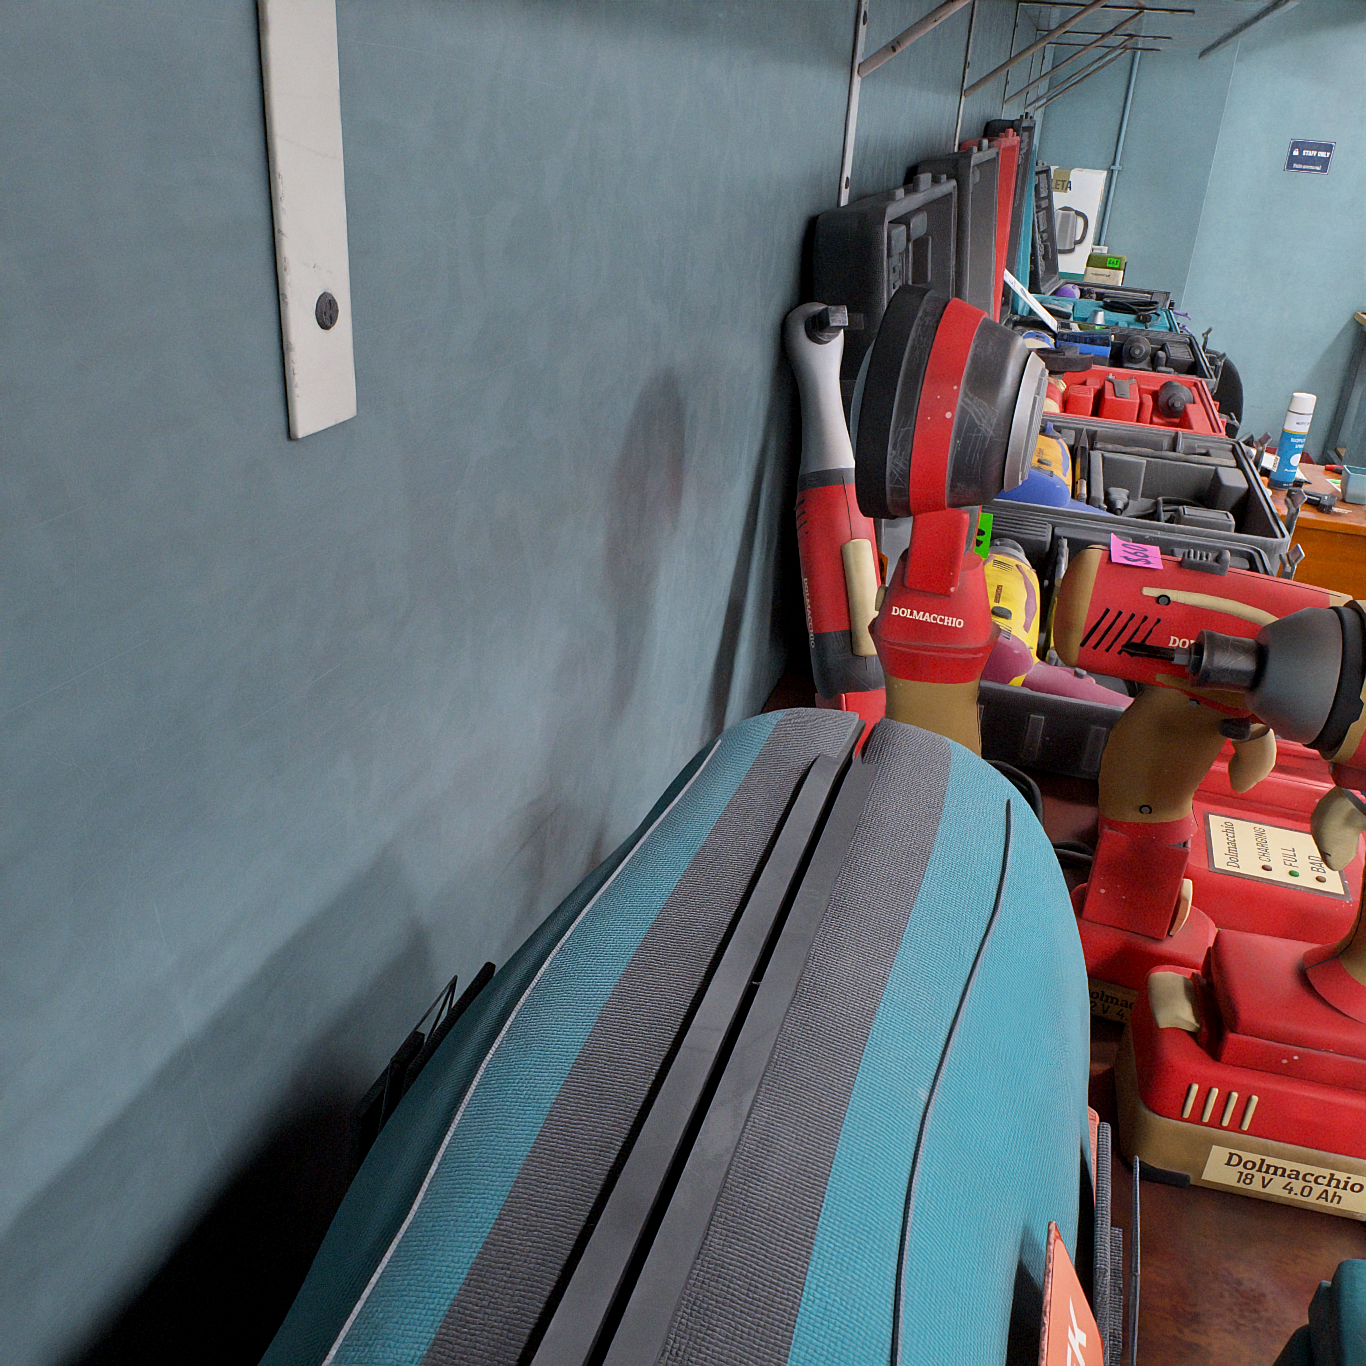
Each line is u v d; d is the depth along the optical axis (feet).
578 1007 0.765
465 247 1.117
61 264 0.670
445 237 1.078
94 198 0.684
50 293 0.667
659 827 0.983
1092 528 3.879
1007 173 5.976
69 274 0.677
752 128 1.970
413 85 0.981
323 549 0.983
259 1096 1.041
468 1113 0.699
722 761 1.071
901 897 0.882
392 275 1.006
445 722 1.267
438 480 1.152
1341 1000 1.612
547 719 1.560
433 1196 0.642
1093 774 2.752
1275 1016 1.610
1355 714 1.419
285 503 0.921
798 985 0.778
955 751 1.095
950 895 0.901
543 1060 0.723
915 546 1.751
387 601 1.101
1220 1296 1.567
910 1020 0.776
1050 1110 0.843
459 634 1.260
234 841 0.937
